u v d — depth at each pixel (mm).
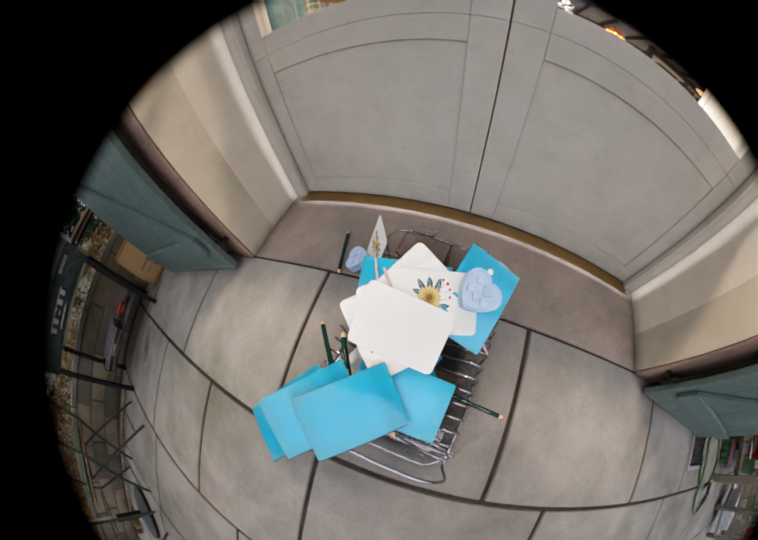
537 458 460
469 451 469
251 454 449
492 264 350
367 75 226
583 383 507
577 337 539
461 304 336
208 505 376
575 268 599
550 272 590
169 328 544
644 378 499
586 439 467
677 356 328
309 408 287
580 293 575
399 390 348
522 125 290
